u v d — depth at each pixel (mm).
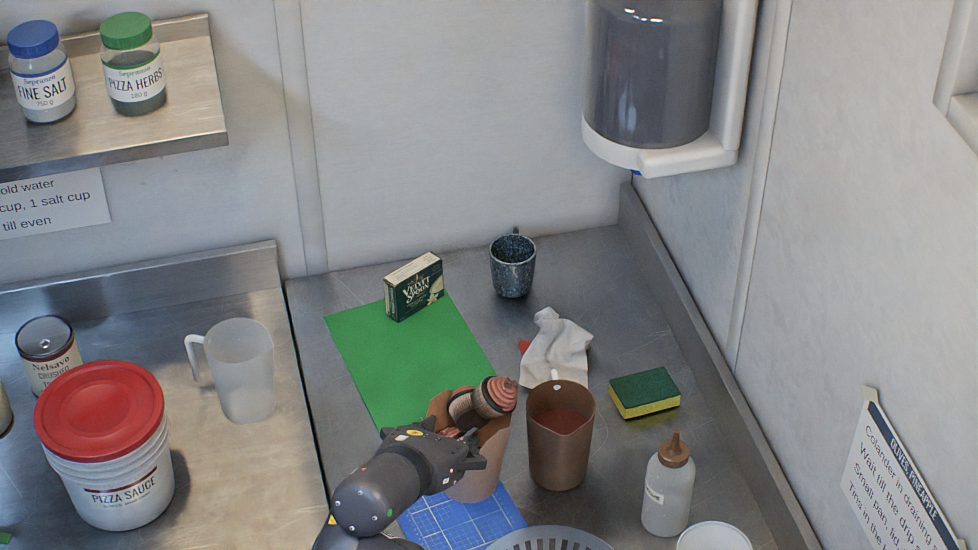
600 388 2291
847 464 1785
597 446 2195
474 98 2345
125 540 2053
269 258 2433
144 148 1903
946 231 1435
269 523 2080
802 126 1760
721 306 2191
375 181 2411
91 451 1924
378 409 2255
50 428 1963
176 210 2344
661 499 1994
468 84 2322
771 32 1802
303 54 2198
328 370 2326
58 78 1900
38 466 2162
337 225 2456
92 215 2298
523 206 2535
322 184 2386
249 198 2367
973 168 1357
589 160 2501
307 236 2451
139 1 2061
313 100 2266
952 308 1450
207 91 1994
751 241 2005
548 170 2493
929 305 1501
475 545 2046
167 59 2061
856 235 1658
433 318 2417
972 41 1325
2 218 2254
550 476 2099
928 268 1490
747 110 1937
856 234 1658
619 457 2177
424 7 2199
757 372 2079
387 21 2200
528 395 2070
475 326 2405
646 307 2438
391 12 2190
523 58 2314
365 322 2410
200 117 1944
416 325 2404
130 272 2374
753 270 2025
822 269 1777
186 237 2388
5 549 2035
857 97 1589
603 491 2125
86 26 2065
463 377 2309
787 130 1811
